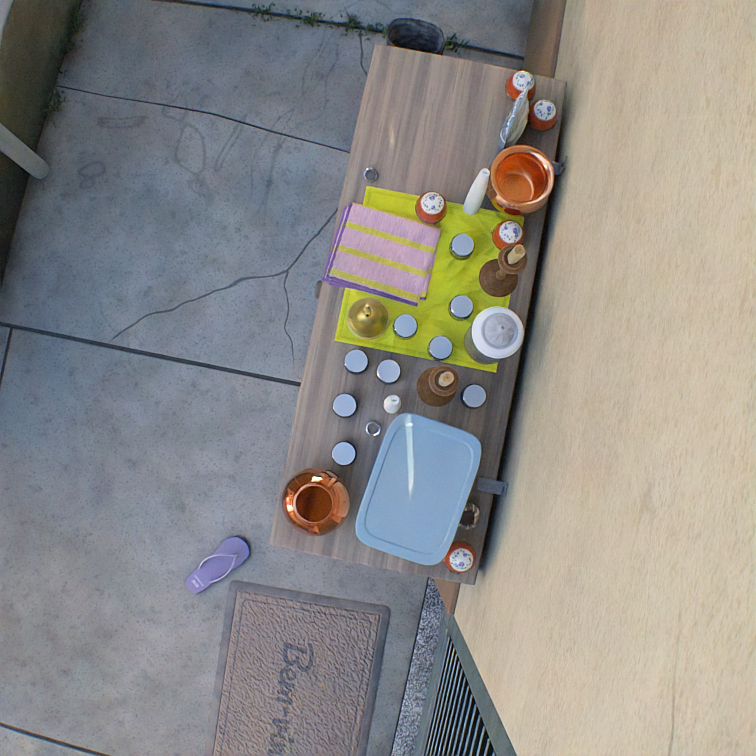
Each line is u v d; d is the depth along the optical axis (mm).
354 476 1233
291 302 2059
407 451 1134
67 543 2021
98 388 2047
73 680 1997
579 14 1341
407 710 1985
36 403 2045
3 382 2049
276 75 2100
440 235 1256
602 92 1034
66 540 2022
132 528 2023
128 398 2045
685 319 580
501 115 1269
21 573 2016
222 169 2083
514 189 1257
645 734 482
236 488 2029
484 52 2106
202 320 2057
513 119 1144
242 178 2081
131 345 2054
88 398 2045
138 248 2070
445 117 1269
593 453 764
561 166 1239
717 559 444
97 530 2023
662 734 456
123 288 2064
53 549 2020
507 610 1004
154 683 1997
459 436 1133
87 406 2044
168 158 2086
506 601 1023
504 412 1239
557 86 1272
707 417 504
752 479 422
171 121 2092
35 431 2040
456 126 1268
